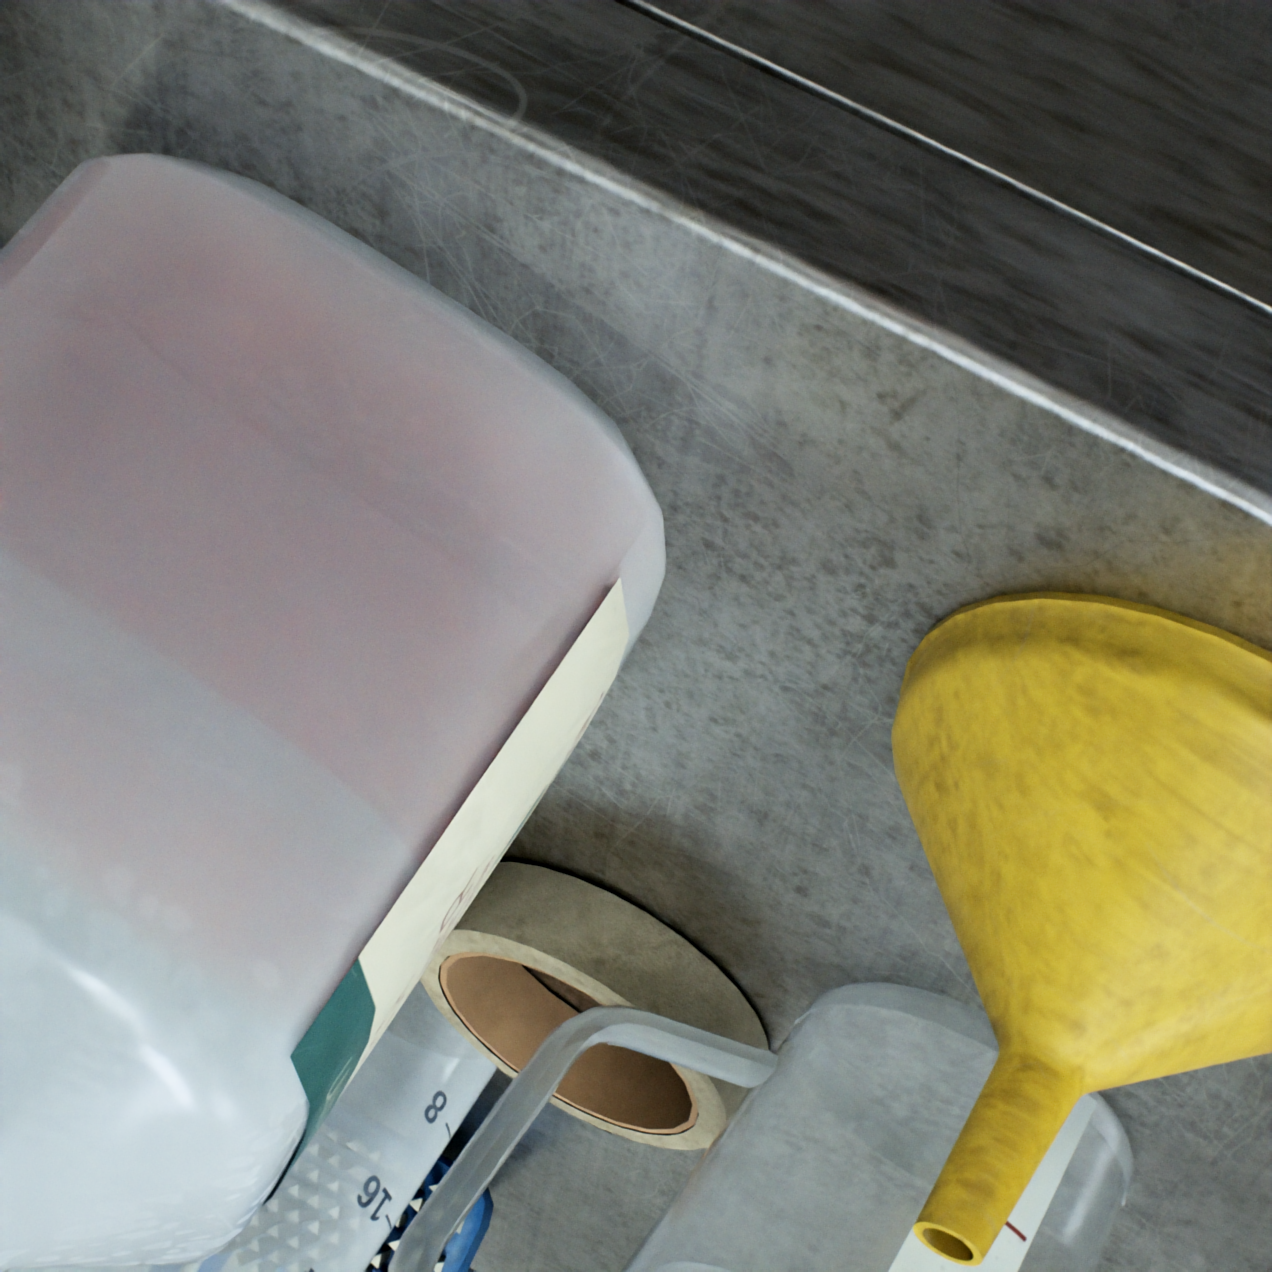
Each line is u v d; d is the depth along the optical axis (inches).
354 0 20.10
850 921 26.17
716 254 19.44
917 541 20.85
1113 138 19.91
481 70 19.85
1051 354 18.93
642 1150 33.66
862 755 23.70
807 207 19.42
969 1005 26.22
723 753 24.95
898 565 21.23
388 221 21.24
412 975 20.95
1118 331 19.07
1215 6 20.63
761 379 20.31
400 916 19.87
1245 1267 27.48
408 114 20.05
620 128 19.66
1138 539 19.41
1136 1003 20.08
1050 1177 25.53
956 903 21.19
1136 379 18.88
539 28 20.07
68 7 21.23
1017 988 20.42
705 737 24.90
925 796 21.50
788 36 20.19
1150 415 18.74
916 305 19.06
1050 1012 20.24
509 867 28.97
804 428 20.50
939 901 24.97
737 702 24.12
